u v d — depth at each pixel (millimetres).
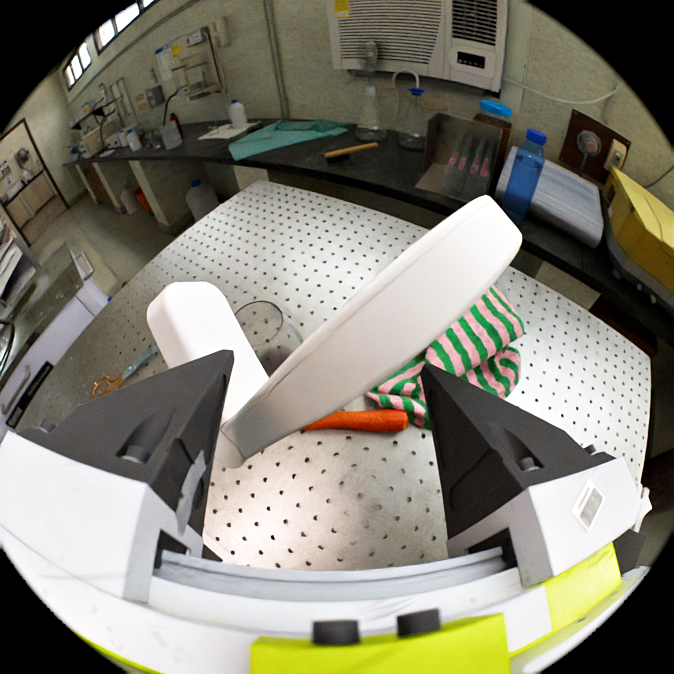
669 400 784
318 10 663
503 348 355
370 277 482
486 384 359
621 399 317
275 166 920
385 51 677
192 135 1355
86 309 666
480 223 58
